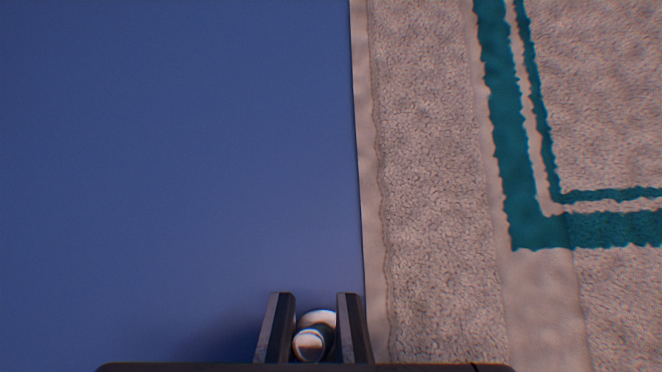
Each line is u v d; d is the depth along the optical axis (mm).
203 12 236
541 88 207
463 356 176
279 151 210
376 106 210
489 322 179
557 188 193
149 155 214
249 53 227
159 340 188
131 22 237
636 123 200
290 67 223
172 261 198
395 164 201
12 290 198
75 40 235
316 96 218
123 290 195
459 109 207
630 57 209
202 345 187
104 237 203
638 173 193
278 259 195
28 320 194
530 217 190
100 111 222
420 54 216
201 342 187
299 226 199
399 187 198
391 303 183
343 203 201
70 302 195
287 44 227
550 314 179
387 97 211
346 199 202
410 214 194
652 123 199
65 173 213
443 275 185
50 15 241
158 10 238
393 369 97
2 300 197
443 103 208
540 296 181
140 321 191
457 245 189
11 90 229
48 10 242
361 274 191
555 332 177
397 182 198
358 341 128
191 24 234
